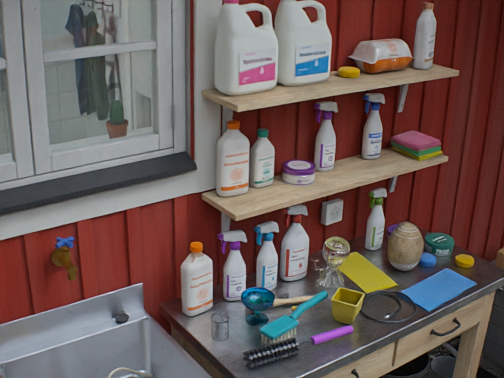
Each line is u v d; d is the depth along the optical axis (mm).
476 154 3039
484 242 3348
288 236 2308
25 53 1712
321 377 1989
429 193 2916
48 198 1816
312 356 1960
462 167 2980
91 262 2005
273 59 1996
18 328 1920
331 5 2236
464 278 2381
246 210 2047
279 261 2500
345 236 2674
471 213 3179
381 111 2556
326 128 2309
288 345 1927
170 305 2200
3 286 1870
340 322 2128
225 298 2234
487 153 3068
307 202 2482
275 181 2268
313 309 2197
